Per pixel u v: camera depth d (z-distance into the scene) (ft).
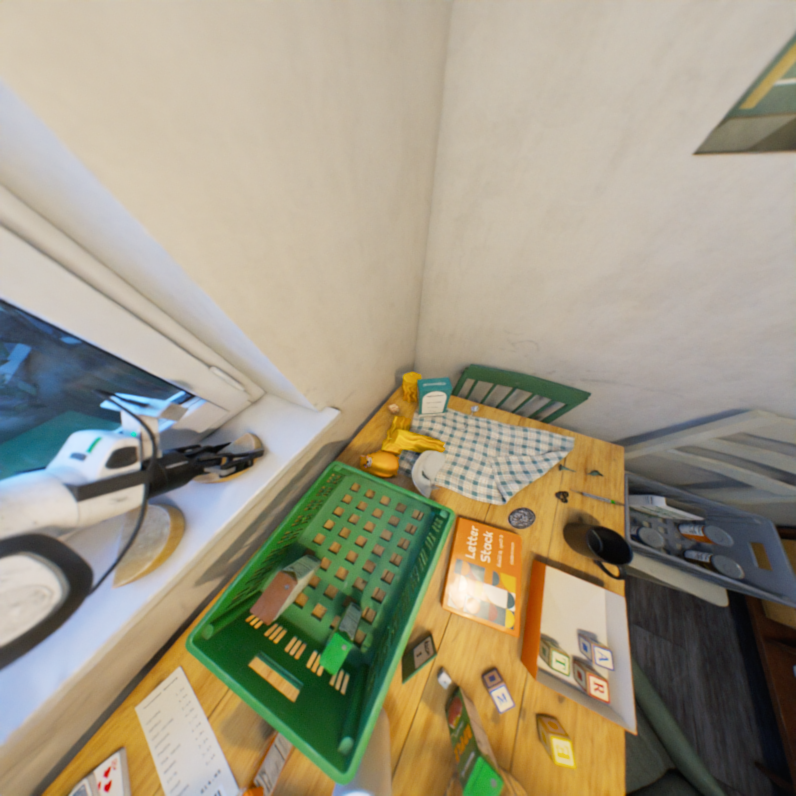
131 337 0.874
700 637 2.774
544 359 2.105
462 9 0.837
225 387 1.326
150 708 1.194
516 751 1.080
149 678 1.263
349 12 0.598
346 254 1.028
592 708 1.083
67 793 1.042
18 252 0.603
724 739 2.307
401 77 0.813
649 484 2.291
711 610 2.927
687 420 2.044
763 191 0.908
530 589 1.454
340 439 2.191
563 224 1.238
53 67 0.341
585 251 1.300
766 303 1.183
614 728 1.114
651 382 1.859
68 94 0.359
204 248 0.597
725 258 1.105
